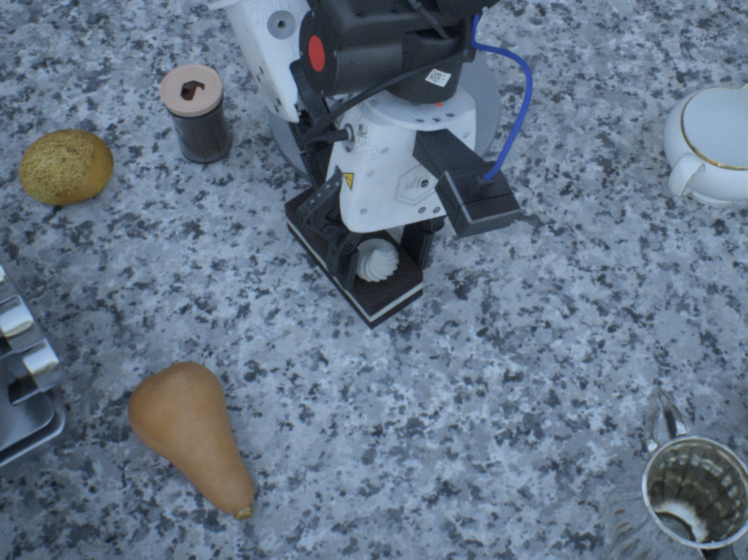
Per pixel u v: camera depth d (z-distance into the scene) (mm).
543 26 1109
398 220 839
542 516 829
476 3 727
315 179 878
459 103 811
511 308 927
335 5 715
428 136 788
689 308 934
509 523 825
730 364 906
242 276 933
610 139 1032
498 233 969
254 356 892
